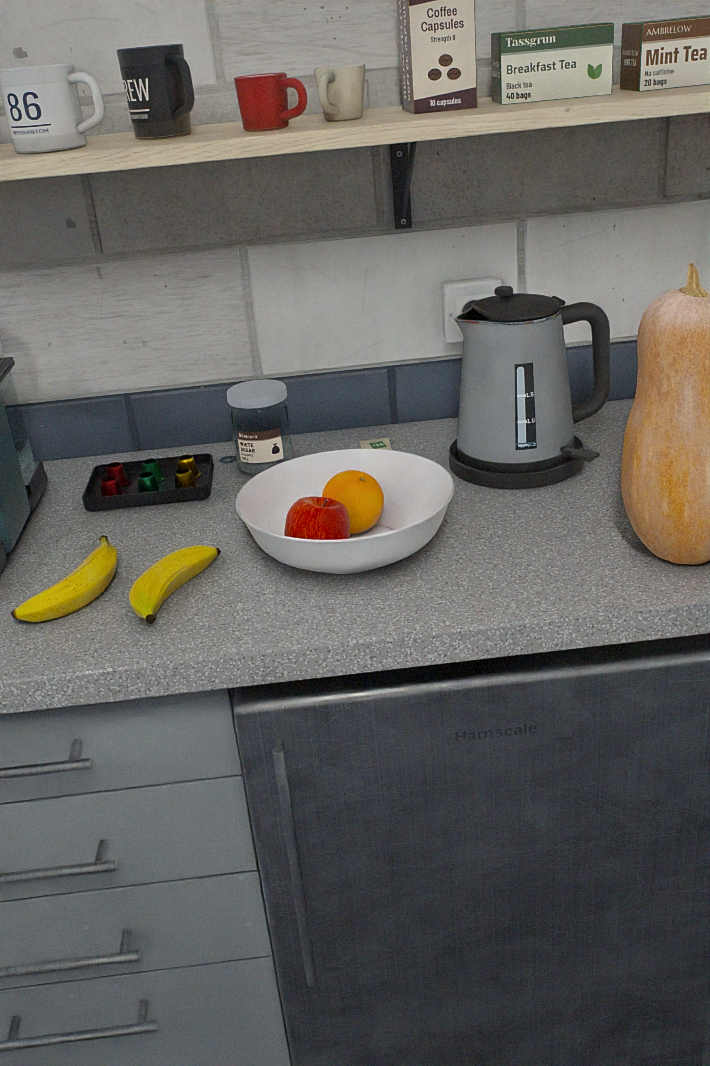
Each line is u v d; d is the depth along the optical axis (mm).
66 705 1024
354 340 1498
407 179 1305
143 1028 1238
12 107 1145
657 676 1065
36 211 1384
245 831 1167
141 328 1466
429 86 1204
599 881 1191
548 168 1411
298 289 1458
